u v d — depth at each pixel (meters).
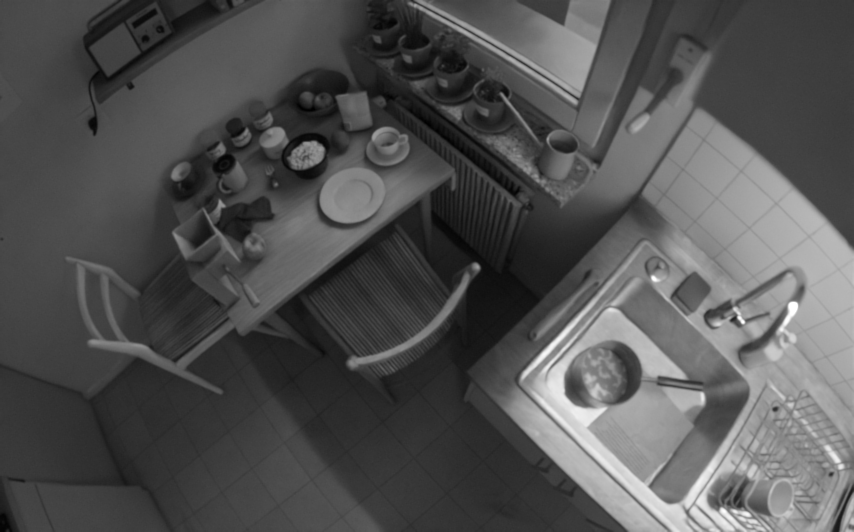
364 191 1.166
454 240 1.938
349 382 1.619
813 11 0.197
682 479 0.707
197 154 1.255
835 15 0.182
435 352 1.686
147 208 1.220
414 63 1.156
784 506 0.523
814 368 0.708
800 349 0.732
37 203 0.830
